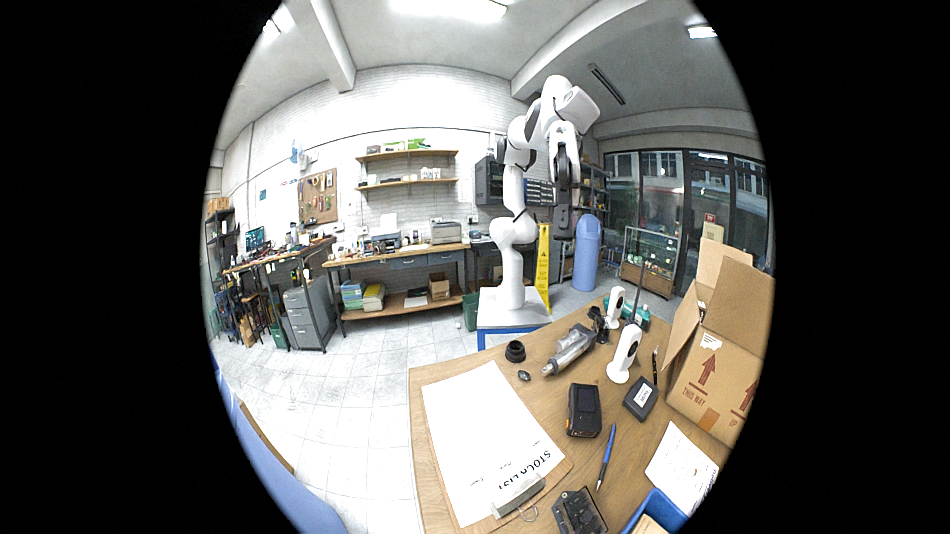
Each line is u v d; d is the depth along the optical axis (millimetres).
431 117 1923
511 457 208
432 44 1347
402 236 2090
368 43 945
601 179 3492
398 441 678
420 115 1855
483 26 1170
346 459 426
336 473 313
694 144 1067
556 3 733
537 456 203
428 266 2312
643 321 445
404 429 763
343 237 1724
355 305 1602
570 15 821
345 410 713
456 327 1851
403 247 1745
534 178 2752
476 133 2221
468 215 2417
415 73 1659
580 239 2479
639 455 126
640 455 125
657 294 2031
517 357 430
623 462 134
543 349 471
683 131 1220
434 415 282
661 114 1476
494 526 102
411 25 971
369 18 639
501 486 162
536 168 2733
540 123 336
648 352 343
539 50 1470
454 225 1852
